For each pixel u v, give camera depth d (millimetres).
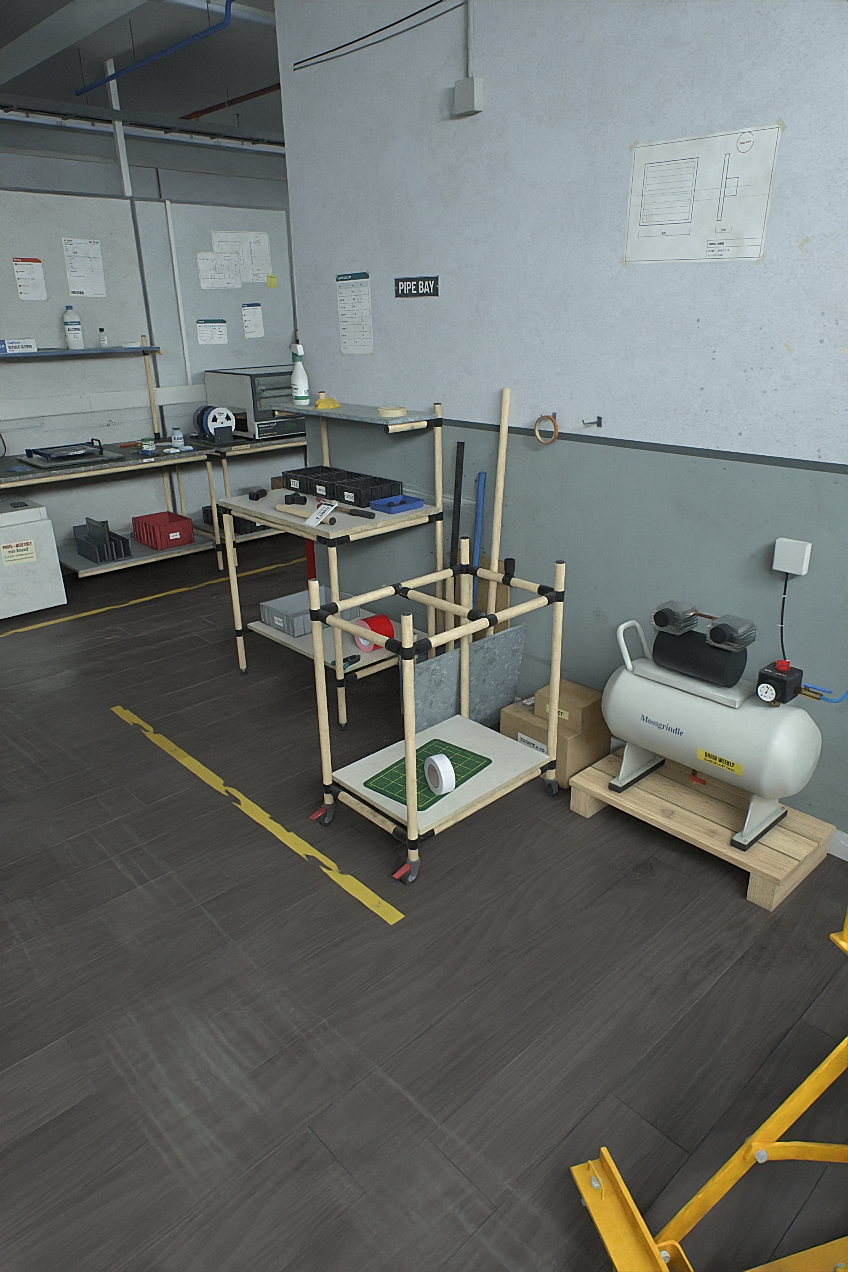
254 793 2748
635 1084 1706
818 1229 1441
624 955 2039
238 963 2039
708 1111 1648
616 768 2643
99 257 4731
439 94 2707
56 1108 1683
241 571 5066
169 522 5127
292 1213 1480
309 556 4268
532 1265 1394
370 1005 1909
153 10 3755
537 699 2791
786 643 2332
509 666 3068
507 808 2638
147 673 3671
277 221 5412
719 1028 1833
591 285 2482
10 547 4187
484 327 2827
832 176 1943
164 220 4924
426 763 2432
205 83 5617
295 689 3488
